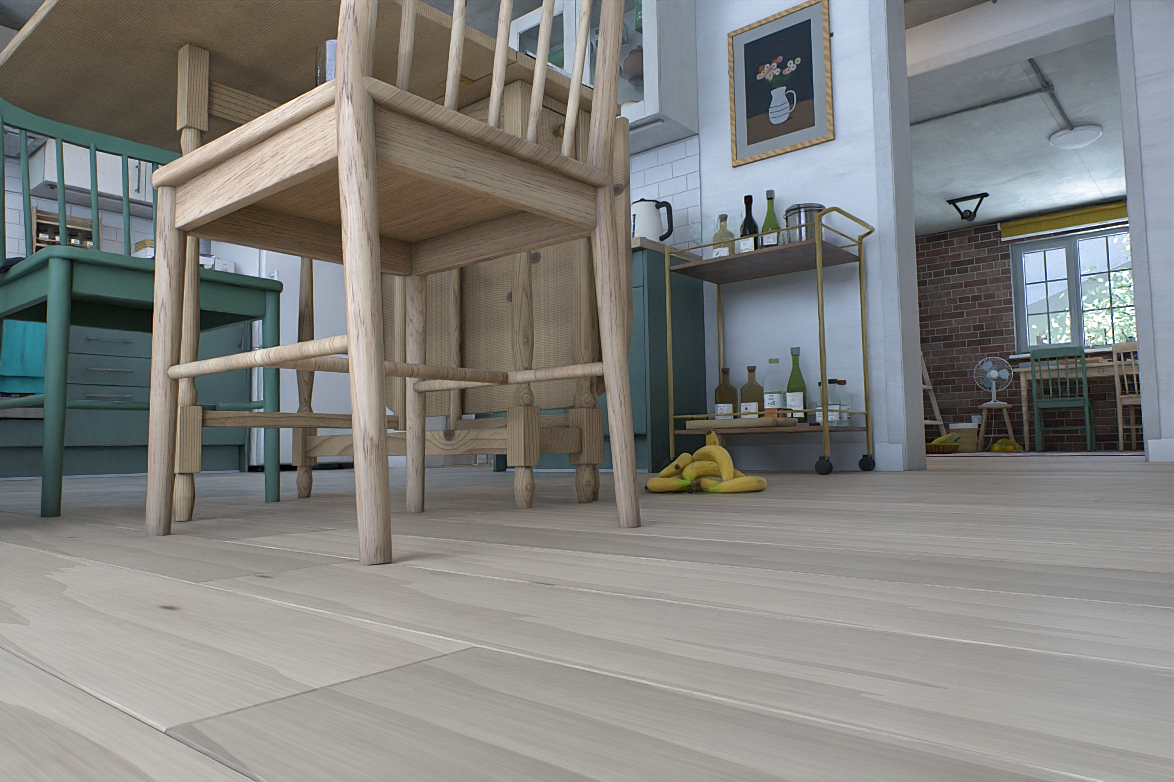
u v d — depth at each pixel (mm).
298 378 1767
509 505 1390
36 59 1247
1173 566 605
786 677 333
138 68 1283
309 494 1759
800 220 2735
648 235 3260
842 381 2830
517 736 270
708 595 519
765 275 3101
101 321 1739
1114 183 6810
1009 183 6763
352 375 707
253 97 1289
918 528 905
